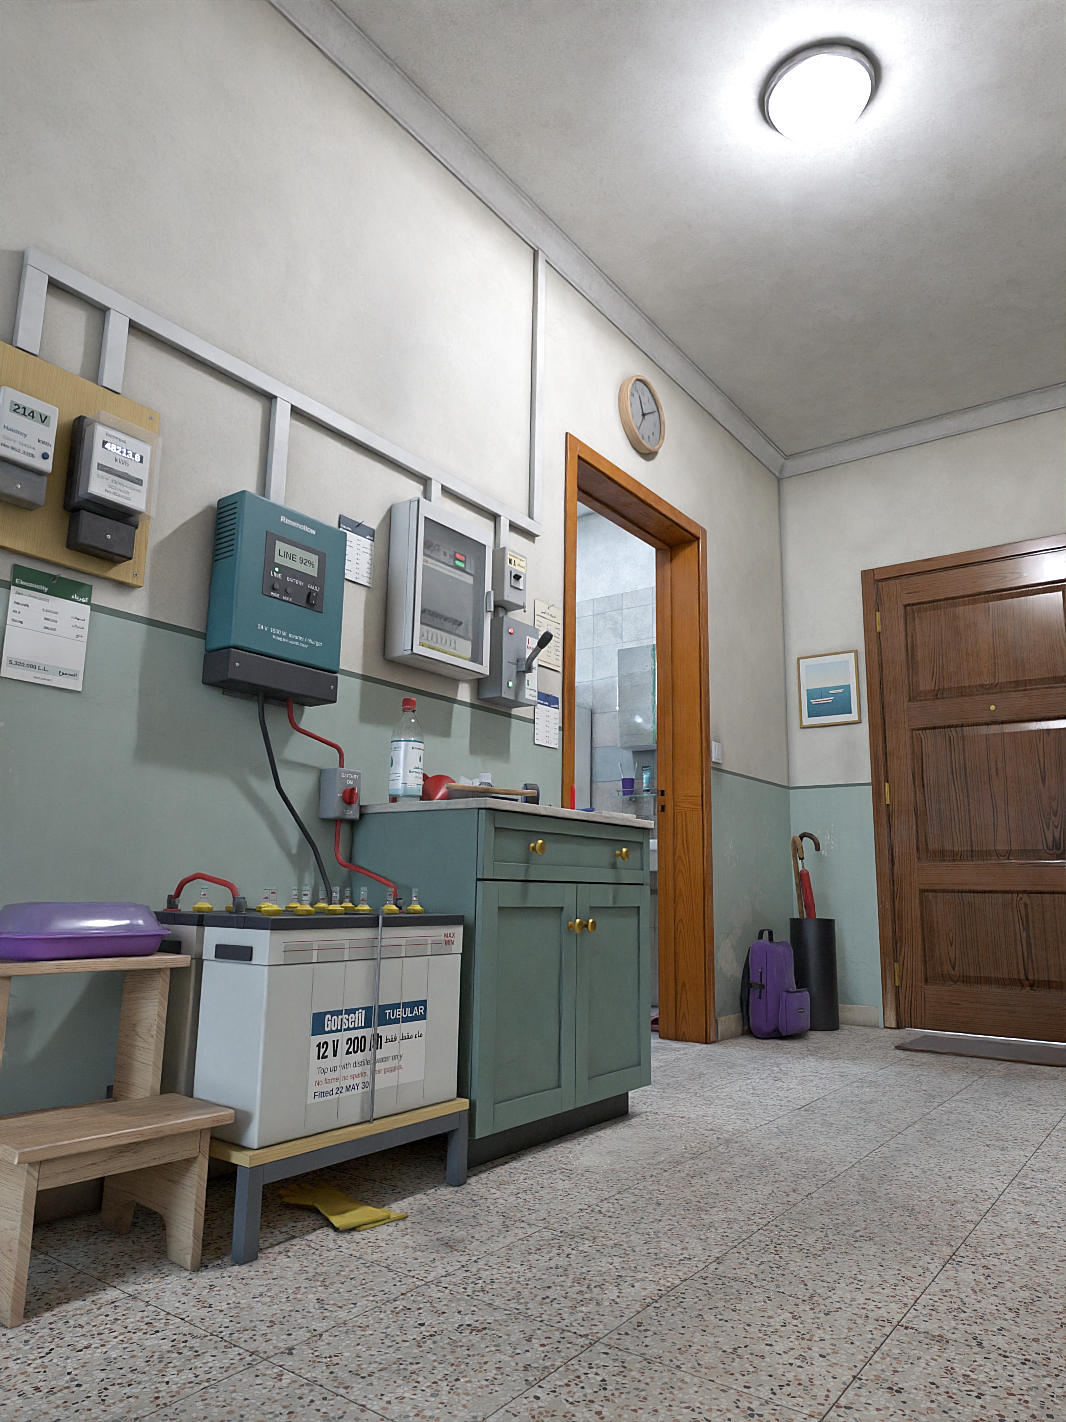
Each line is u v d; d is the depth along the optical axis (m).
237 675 1.949
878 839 4.362
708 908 3.792
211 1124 1.456
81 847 1.753
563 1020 2.205
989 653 4.219
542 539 3.101
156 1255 1.490
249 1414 1.047
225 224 2.166
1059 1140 2.303
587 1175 1.951
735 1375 1.150
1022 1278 1.460
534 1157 2.076
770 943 3.944
